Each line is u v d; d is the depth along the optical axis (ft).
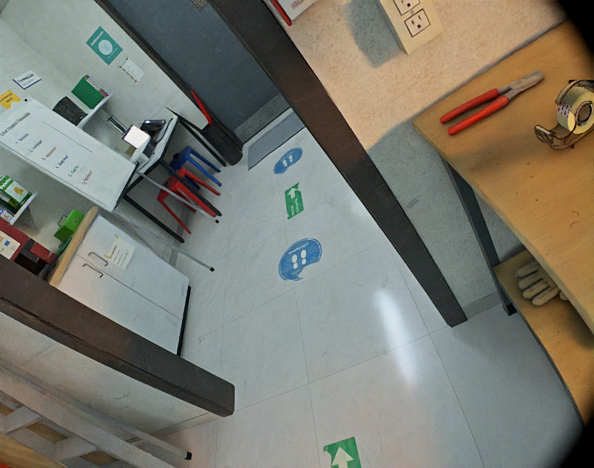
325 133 2.101
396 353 3.860
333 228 5.972
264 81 10.475
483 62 1.857
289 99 1.960
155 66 9.774
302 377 4.515
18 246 4.968
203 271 8.177
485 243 2.715
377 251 4.995
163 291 6.998
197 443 4.968
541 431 2.460
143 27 9.291
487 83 1.761
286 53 1.790
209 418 5.004
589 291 0.897
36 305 3.341
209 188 10.214
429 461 2.940
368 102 2.023
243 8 1.638
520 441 2.533
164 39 9.546
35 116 6.627
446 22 1.719
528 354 2.919
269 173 9.093
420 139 2.190
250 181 9.601
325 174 7.222
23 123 6.268
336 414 3.876
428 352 3.616
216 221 9.282
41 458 4.557
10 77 7.771
